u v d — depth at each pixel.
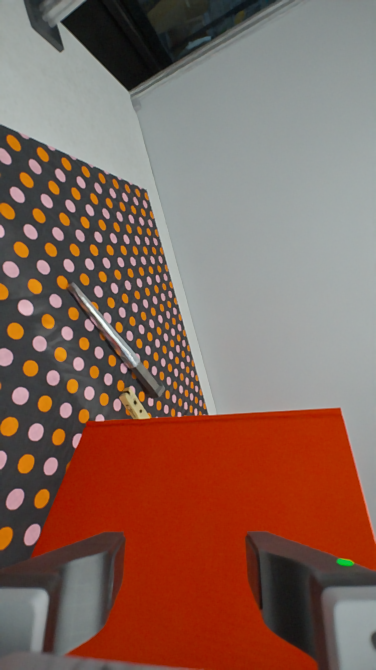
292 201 0.635
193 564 0.209
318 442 0.233
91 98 0.511
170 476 0.265
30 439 0.287
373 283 0.627
